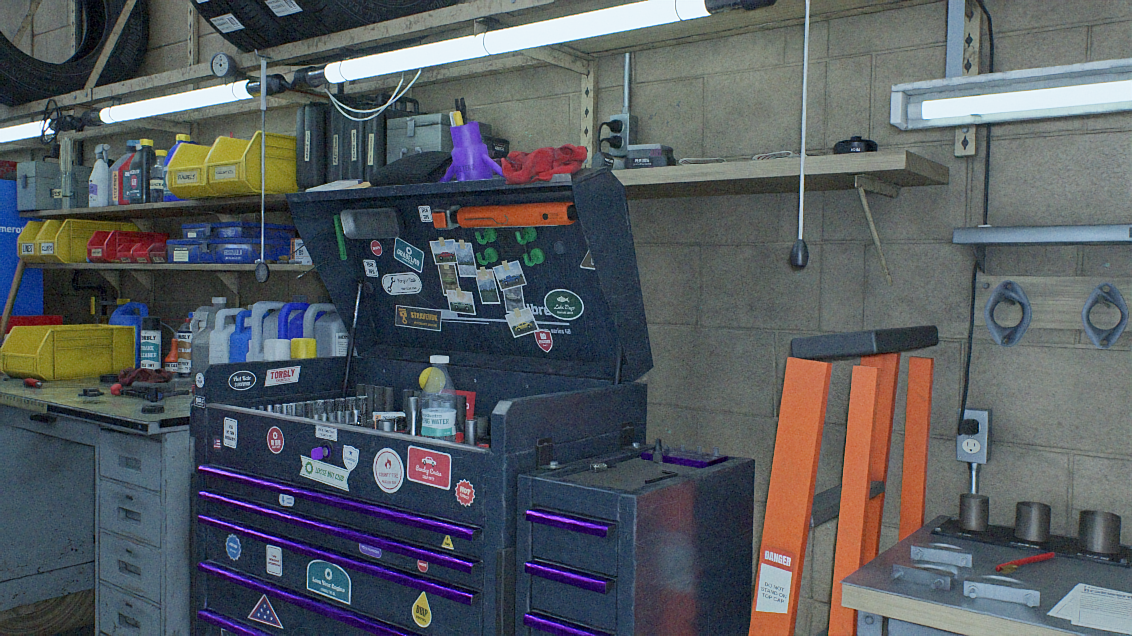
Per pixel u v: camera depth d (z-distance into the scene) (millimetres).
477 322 2194
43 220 4353
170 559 2396
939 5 1901
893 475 1977
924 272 1929
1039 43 1791
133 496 2477
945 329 1906
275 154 2765
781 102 2113
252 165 2707
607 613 1426
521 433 1549
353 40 2308
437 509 1616
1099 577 1494
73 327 3442
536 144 2549
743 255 2178
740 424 2192
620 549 1405
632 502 1390
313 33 2391
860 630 1458
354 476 1748
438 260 2195
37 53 4353
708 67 2224
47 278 4340
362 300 2395
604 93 2408
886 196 1974
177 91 3636
